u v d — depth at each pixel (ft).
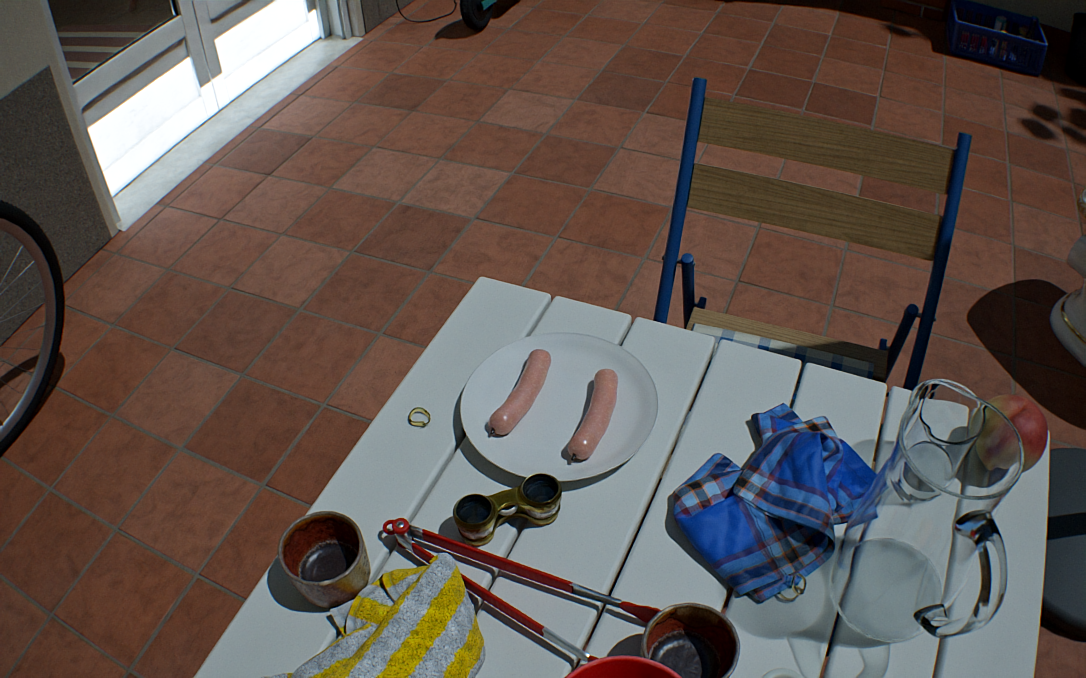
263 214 7.920
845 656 2.181
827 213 4.013
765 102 9.194
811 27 10.796
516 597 2.373
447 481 2.677
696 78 4.031
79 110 7.040
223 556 5.191
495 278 7.086
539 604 2.355
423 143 8.702
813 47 10.306
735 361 3.012
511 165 8.323
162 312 6.951
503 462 2.653
